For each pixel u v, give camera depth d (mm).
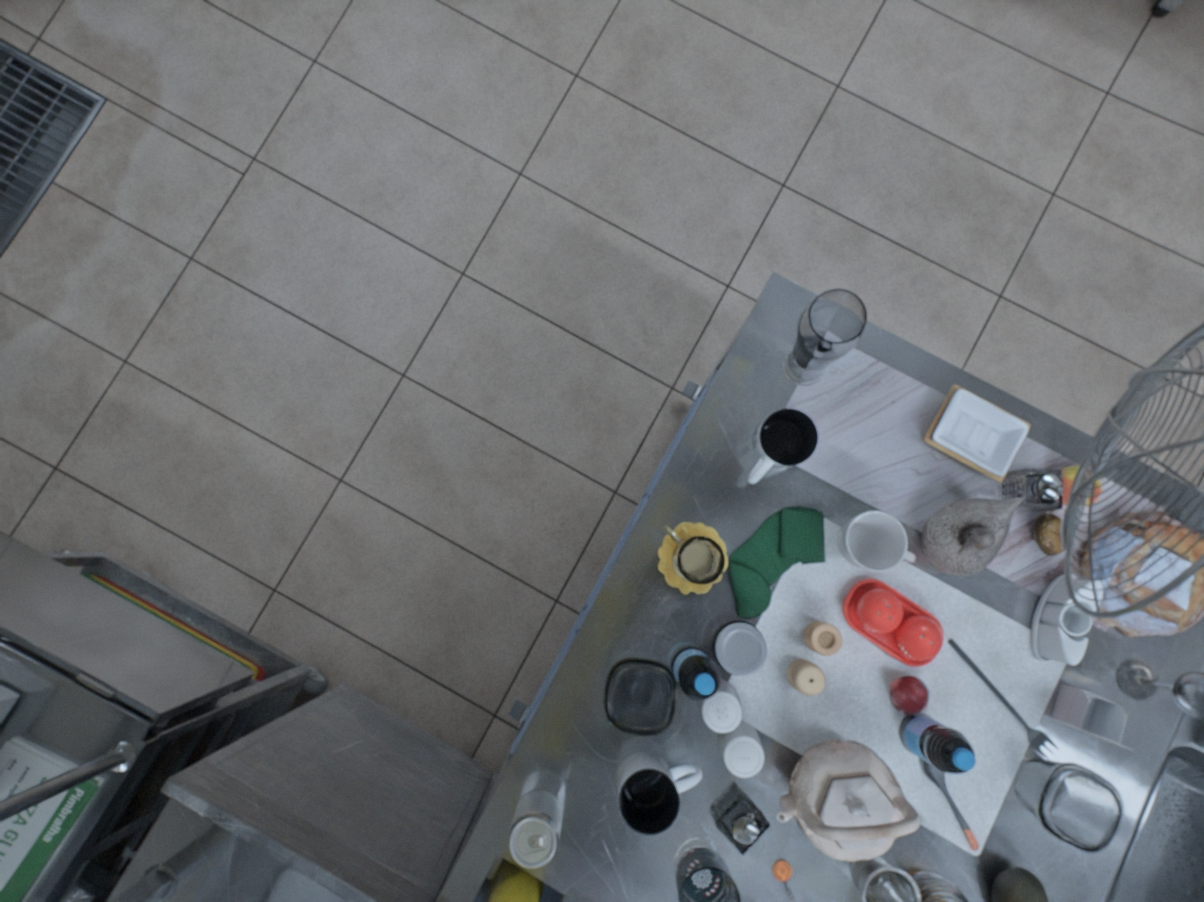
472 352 2247
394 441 2216
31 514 2188
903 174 2314
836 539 1292
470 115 2329
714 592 1284
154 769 1567
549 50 2354
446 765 1833
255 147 2314
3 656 1287
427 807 1565
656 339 2254
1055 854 1241
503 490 2201
